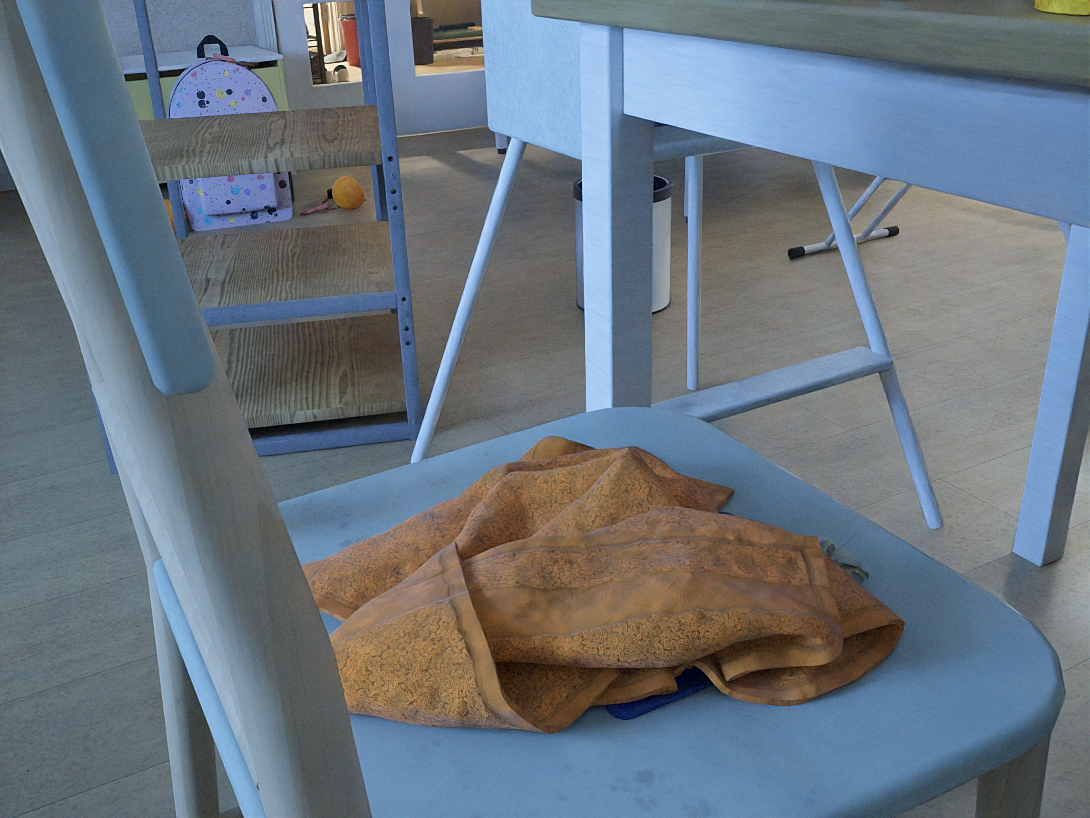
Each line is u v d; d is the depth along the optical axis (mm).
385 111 1533
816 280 2426
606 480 570
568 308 2314
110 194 219
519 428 1784
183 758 686
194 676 531
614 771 456
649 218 869
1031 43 457
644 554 520
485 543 570
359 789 319
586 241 891
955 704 487
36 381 2046
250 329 2081
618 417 774
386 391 1786
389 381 1824
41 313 2409
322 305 1634
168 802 1050
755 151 3712
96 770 1094
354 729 486
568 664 485
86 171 217
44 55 206
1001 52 471
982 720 477
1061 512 1339
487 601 500
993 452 1648
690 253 1685
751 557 523
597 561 521
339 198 3117
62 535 1521
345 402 1751
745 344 2089
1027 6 511
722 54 701
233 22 3745
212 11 3699
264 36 3794
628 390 923
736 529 535
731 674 488
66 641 1294
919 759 456
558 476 600
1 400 1969
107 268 227
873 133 601
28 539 1515
